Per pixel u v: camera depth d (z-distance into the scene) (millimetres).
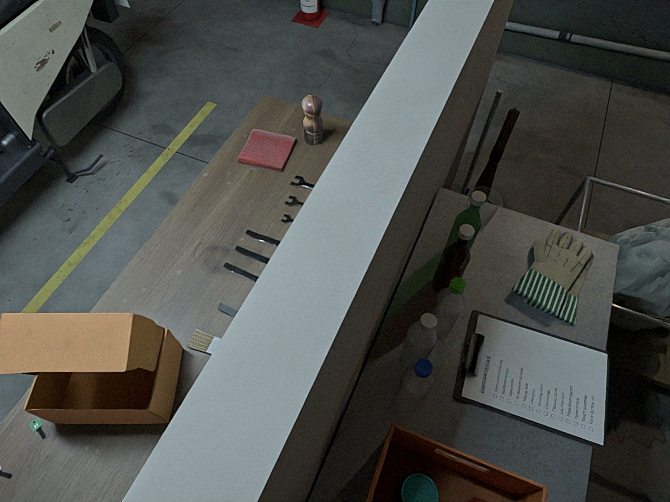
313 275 585
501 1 1125
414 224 1037
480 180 1689
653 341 1756
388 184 667
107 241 2184
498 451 958
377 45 3019
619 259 1605
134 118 2643
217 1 3302
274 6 3267
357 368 969
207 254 1196
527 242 1240
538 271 1164
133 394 1000
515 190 2354
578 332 1101
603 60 2774
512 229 1264
